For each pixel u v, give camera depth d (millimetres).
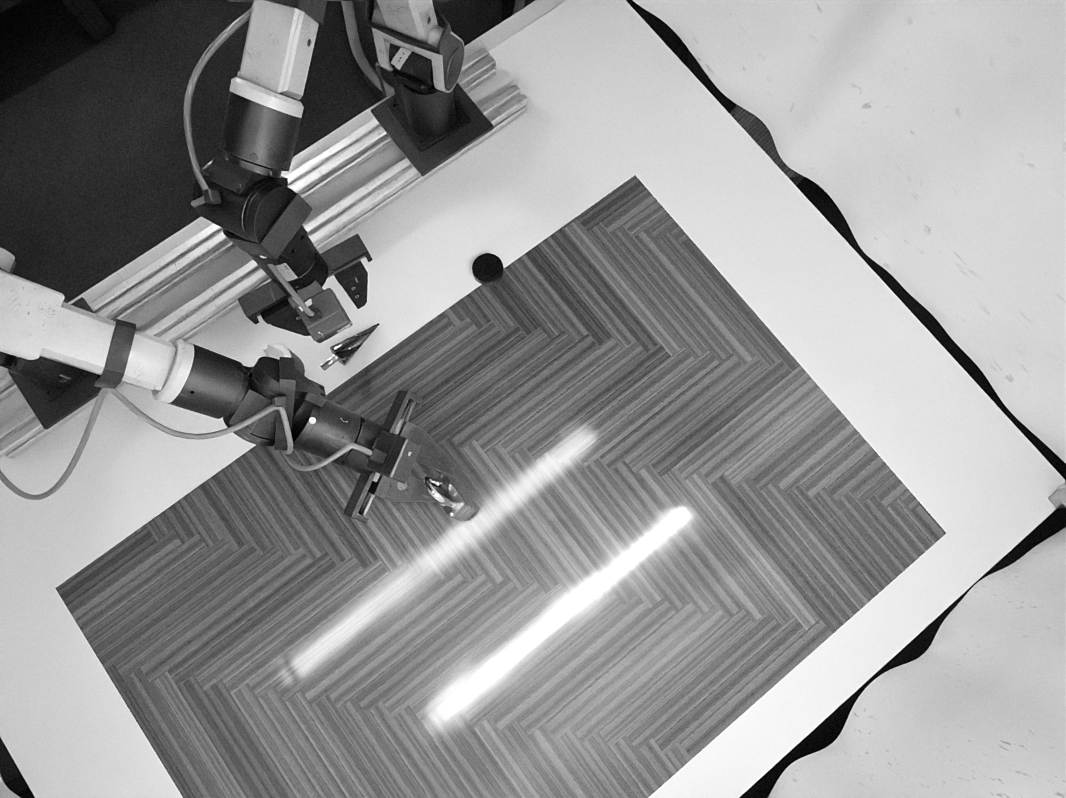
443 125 853
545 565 800
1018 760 549
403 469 605
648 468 826
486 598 790
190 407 547
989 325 805
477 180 904
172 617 779
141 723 755
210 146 1799
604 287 874
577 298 870
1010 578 774
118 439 822
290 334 854
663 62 947
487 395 841
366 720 760
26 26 1864
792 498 822
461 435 830
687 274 880
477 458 824
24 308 456
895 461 836
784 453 833
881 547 812
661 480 823
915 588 804
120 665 767
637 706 769
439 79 744
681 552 806
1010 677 656
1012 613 716
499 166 909
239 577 790
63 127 1803
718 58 904
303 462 819
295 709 761
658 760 758
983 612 753
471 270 877
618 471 824
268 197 517
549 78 938
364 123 921
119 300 828
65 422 822
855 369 859
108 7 1882
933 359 864
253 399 570
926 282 845
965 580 807
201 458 820
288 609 784
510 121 918
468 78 902
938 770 609
